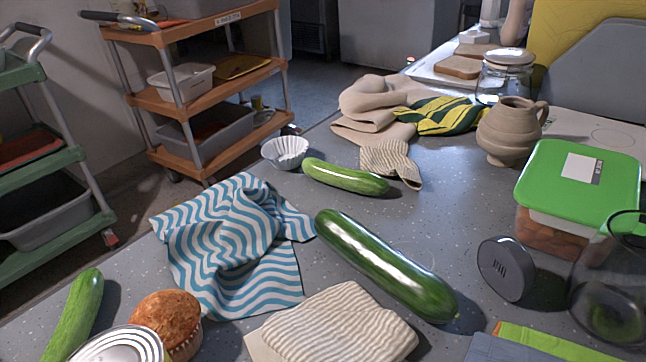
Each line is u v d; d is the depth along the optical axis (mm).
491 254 406
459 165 622
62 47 1818
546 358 335
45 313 437
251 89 3435
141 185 2291
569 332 372
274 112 2502
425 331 386
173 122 2208
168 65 1652
